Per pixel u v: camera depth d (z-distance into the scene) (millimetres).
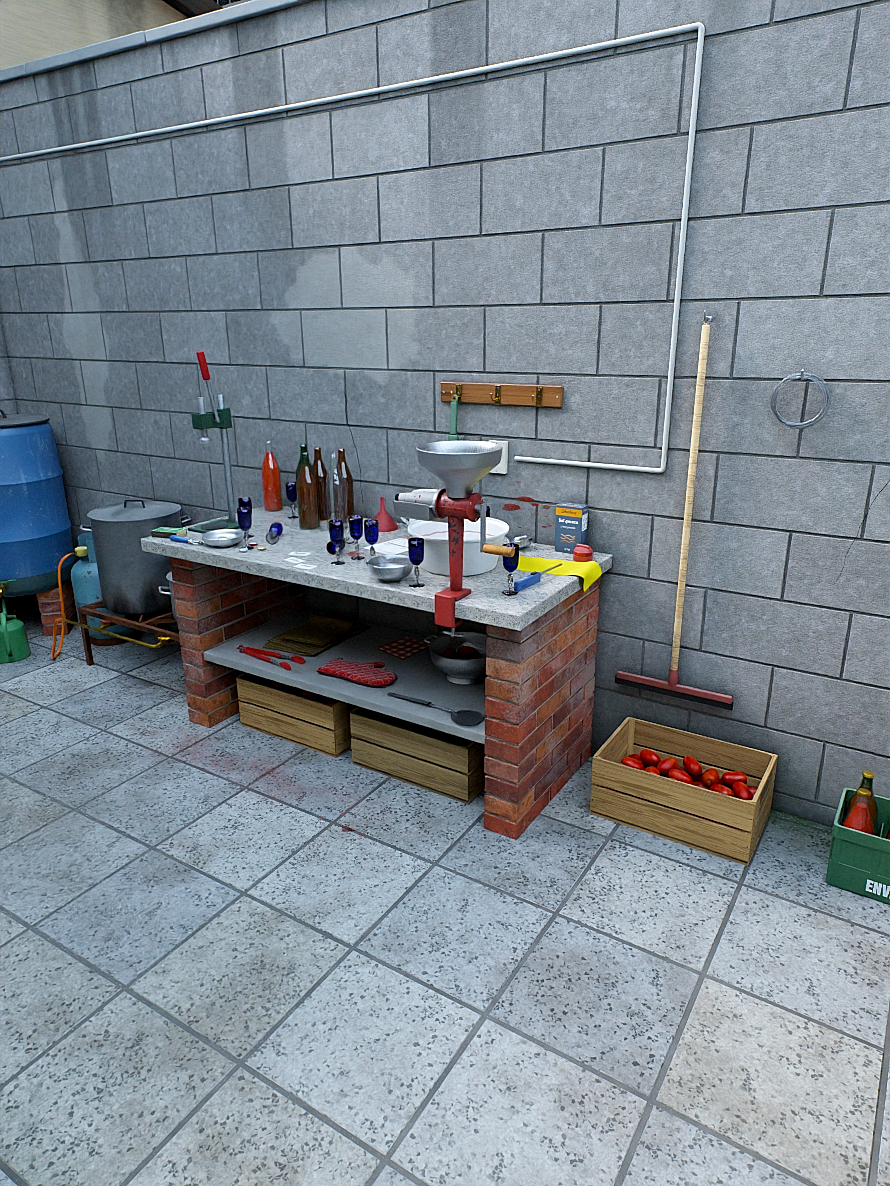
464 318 2807
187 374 3630
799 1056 1805
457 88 2603
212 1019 1912
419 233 2812
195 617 3111
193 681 3233
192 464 3777
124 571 3601
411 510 2298
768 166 2195
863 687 2427
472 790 2736
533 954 2089
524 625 2226
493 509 2955
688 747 2761
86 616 4028
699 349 2415
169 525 3651
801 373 2228
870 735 2455
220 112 3132
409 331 2941
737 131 2212
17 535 3968
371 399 3117
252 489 3607
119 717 3363
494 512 2956
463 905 2264
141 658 3949
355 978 2020
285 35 2887
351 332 3082
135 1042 1857
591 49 2346
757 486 2432
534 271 2625
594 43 2347
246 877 2388
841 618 2406
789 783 2633
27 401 4348
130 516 3571
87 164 3603
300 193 3035
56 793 2831
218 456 3668
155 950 2123
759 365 2338
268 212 3139
